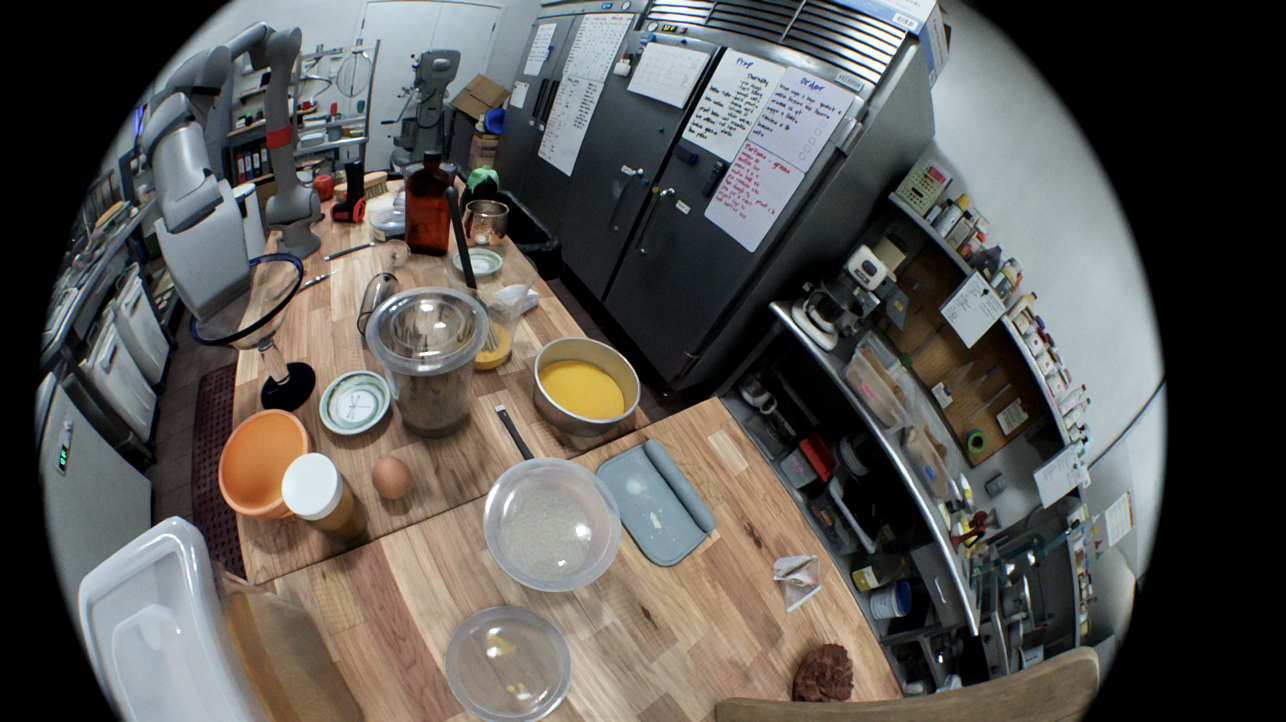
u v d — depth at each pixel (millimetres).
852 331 1076
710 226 1141
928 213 854
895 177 886
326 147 1086
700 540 389
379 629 229
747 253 1069
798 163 764
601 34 1011
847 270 966
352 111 1756
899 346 1344
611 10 875
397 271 511
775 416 1740
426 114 1621
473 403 421
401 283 497
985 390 963
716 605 353
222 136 775
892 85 382
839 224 1046
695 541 388
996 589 718
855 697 314
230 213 119
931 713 82
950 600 780
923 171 714
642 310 1603
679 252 1307
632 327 1699
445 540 301
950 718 67
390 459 291
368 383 367
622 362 493
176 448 695
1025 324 573
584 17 998
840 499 1249
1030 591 672
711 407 543
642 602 331
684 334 1447
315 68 1022
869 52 344
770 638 345
